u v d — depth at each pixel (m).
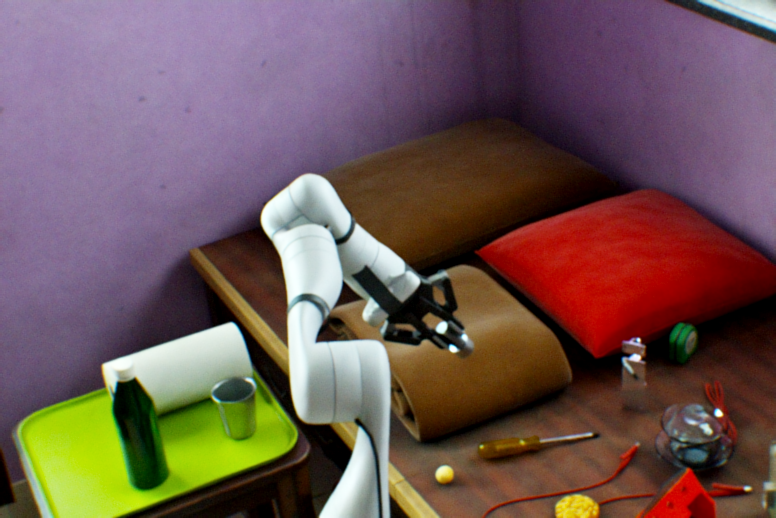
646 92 2.555
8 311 2.579
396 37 2.768
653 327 2.196
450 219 2.492
